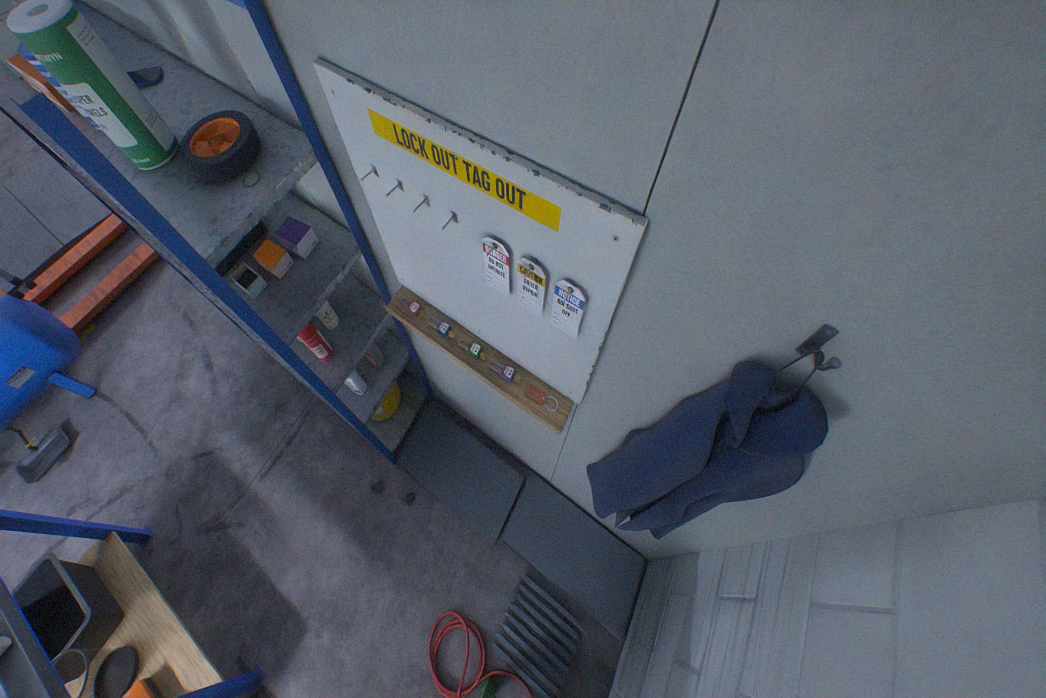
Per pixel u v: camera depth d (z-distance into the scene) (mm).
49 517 1641
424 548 1991
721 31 364
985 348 410
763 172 424
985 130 307
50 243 2888
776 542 975
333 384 1420
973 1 270
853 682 630
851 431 595
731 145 425
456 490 2038
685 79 409
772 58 355
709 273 556
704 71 393
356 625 1859
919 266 396
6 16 1087
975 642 492
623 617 1788
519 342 1052
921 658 546
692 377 739
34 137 1412
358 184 1038
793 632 799
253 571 1975
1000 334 394
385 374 1801
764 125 394
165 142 951
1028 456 460
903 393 501
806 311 505
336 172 1069
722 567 1190
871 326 467
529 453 1910
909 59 306
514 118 578
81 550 2049
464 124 649
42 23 718
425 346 1728
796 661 761
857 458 626
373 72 697
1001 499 520
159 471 2213
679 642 1264
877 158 358
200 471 2204
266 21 765
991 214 338
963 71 294
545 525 1967
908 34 298
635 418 991
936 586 565
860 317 468
